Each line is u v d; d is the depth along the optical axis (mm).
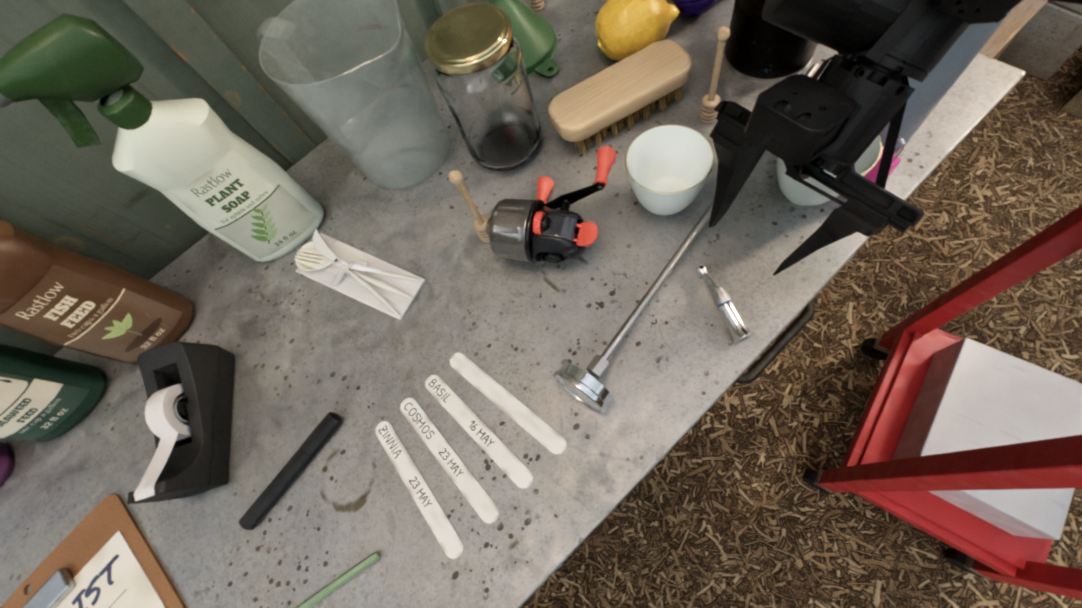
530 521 398
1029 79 1423
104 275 456
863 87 294
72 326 447
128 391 526
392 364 479
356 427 459
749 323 429
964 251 1261
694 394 414
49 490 495
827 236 342
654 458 400
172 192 437
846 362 1207
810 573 1051
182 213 591
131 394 523
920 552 1030
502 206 440
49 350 589
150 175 413
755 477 1144
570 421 424
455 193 550
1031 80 1420
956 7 244
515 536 396
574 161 536
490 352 464
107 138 492
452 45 419
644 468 398
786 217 463
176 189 435
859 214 325
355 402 470
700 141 440
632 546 1135
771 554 1077
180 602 422
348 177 591
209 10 482
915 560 1026
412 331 489
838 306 1265
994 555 844
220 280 564
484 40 414
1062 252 669
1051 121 1358
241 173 458
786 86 279
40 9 403
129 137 391
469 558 395
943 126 470
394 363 479
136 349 506
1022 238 1247
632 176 463
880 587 1019
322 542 423
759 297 437
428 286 507
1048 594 966
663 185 491
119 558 447
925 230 1302
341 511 430
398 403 461
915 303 1232
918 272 1262
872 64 296
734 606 1052
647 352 436
